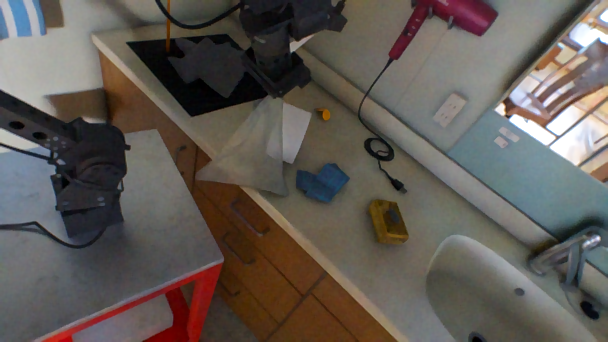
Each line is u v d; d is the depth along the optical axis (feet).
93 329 2.752
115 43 2.949
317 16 1.430
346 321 2.423
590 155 2.021
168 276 1.880
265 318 3.380
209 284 2.285
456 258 2.907
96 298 1.691
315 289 2.502
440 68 2.809
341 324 2.494
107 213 1.863
